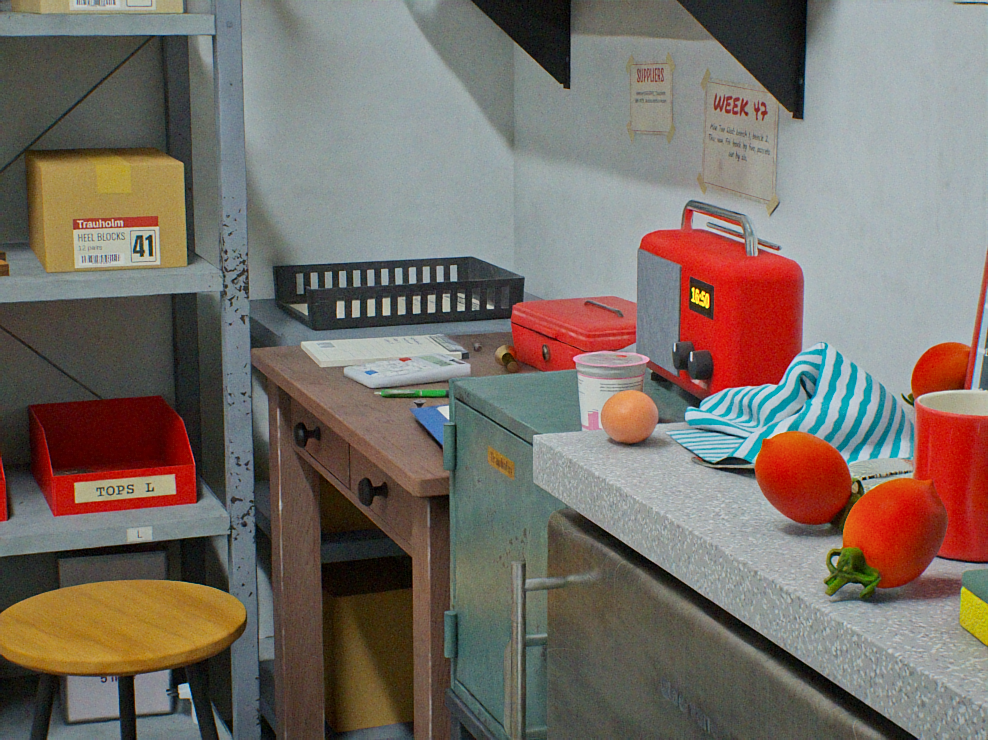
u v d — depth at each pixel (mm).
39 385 3111
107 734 2922
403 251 3280
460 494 1974
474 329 2890
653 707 1364
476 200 3307
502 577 1868
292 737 2791
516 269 3342
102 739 2903
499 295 2966
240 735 2864
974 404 1263
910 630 1085
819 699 1139
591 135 2983
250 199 3172
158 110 3094
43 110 3033
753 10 2308
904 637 1073
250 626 2837
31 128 3032
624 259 2895
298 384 2493
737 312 1728
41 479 2915
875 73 2187
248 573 2821
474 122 3280
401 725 3006
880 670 1063
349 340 2752
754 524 1298
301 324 2935
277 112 3161
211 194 3149
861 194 2234
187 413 3150
